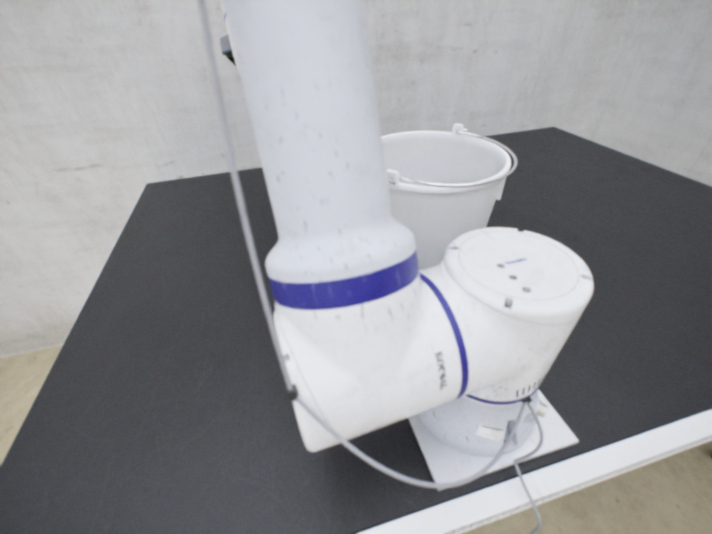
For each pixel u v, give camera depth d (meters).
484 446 0.462
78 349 0.676
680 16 1.311
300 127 0.261
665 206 1.014
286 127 0.263
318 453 0.501
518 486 0.459
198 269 0.867
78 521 0.446
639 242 0.878
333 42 0.250
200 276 0.844
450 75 1.435
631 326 0.663
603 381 0.573
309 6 0.239
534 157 1.355
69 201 1.356
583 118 1.740
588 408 0.537
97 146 1.264
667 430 0.508
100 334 0.705
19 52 1.054
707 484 1.163
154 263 0.896
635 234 0.907
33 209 1.340
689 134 1.357
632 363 0.598
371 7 1.216
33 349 1.747
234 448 0.512
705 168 1.328
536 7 1.357
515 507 0.452
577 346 0.631
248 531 0.430
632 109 1.547
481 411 0.440
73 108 1.175
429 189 0.555
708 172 1.321
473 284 0.348
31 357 1.722
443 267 0.382
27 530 0.441
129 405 0.575
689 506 1.116
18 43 1.041
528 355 0.355
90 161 1.288
